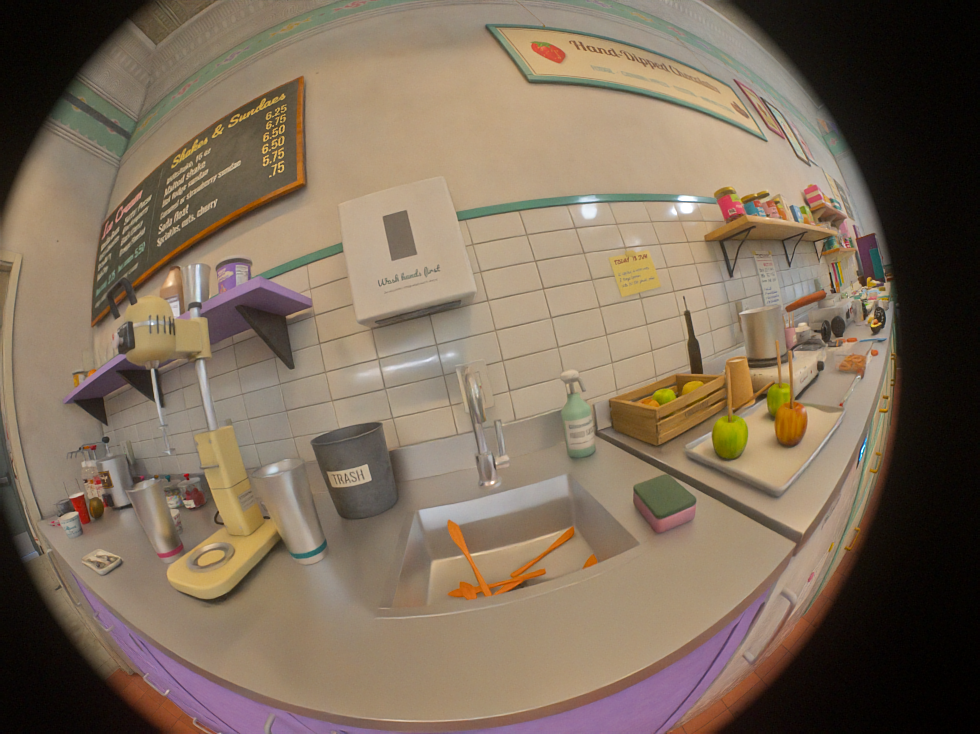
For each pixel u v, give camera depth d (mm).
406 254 622
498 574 447
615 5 682
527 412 731
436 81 741
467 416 737
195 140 740
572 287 724
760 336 434
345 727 123
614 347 720
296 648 193
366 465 541
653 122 707
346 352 748
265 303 587
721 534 191
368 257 626
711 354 704
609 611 182
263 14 696
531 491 526
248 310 564
